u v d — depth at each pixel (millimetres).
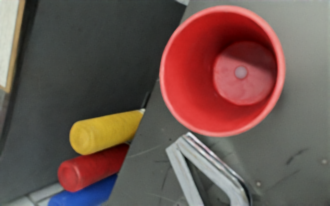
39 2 440
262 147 320
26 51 465
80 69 582
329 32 277
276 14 299
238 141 333
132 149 412
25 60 471
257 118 224
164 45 799
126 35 645
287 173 310
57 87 557
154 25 713
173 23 780
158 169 393
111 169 589
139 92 818
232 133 235
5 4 418
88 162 544
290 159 306
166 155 385
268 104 219
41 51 487
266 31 215
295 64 295
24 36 448
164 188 392
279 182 315
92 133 490
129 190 423
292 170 307
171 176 384
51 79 535
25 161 588
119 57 665
